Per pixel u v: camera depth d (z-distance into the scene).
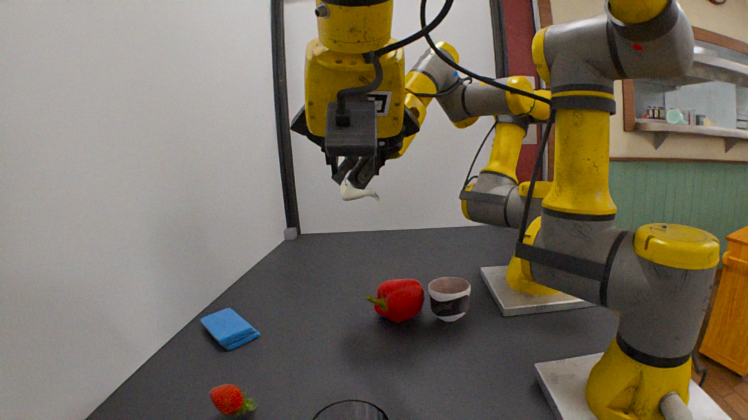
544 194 0.554
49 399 0.236
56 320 0.278
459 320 0.555
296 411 0.358
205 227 0.662
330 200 1.181
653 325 0.236
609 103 0.286
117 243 0.408
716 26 1.341
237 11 0.773
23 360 0.215
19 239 0.237
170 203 0.546
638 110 4.091
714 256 0.202
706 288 0.207
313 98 0.290
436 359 0.452
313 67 0.262
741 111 4.696
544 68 0.328
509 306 0.549
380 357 0.467
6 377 0.185
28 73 0.233
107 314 0.370
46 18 0.239
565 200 0.321
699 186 1.603
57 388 0.254
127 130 0.429
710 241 0.209
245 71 0.851
